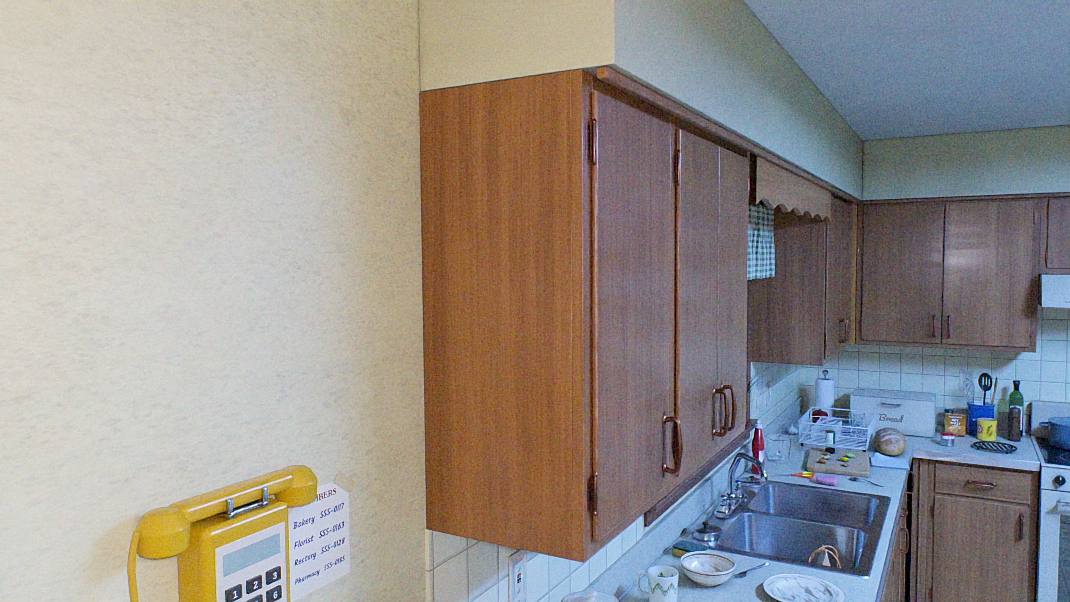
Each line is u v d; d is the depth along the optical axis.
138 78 0.848
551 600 1.738
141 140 0.853
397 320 1.250
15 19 0.737
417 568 1.312
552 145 1.163
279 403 1.036
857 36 2.045
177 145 0.892
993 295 3.689
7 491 0.740
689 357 1.584
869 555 2.333
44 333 0.767
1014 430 3.740
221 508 0.900
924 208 3.815
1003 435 3.870
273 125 1.016
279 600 0.965
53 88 0.769
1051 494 3.326
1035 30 2.003
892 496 2.909
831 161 2.981
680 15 1.360
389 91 1.220
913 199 3.811
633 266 1.300
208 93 0.927
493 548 1.513
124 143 0.836
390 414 1.240
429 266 1.292
